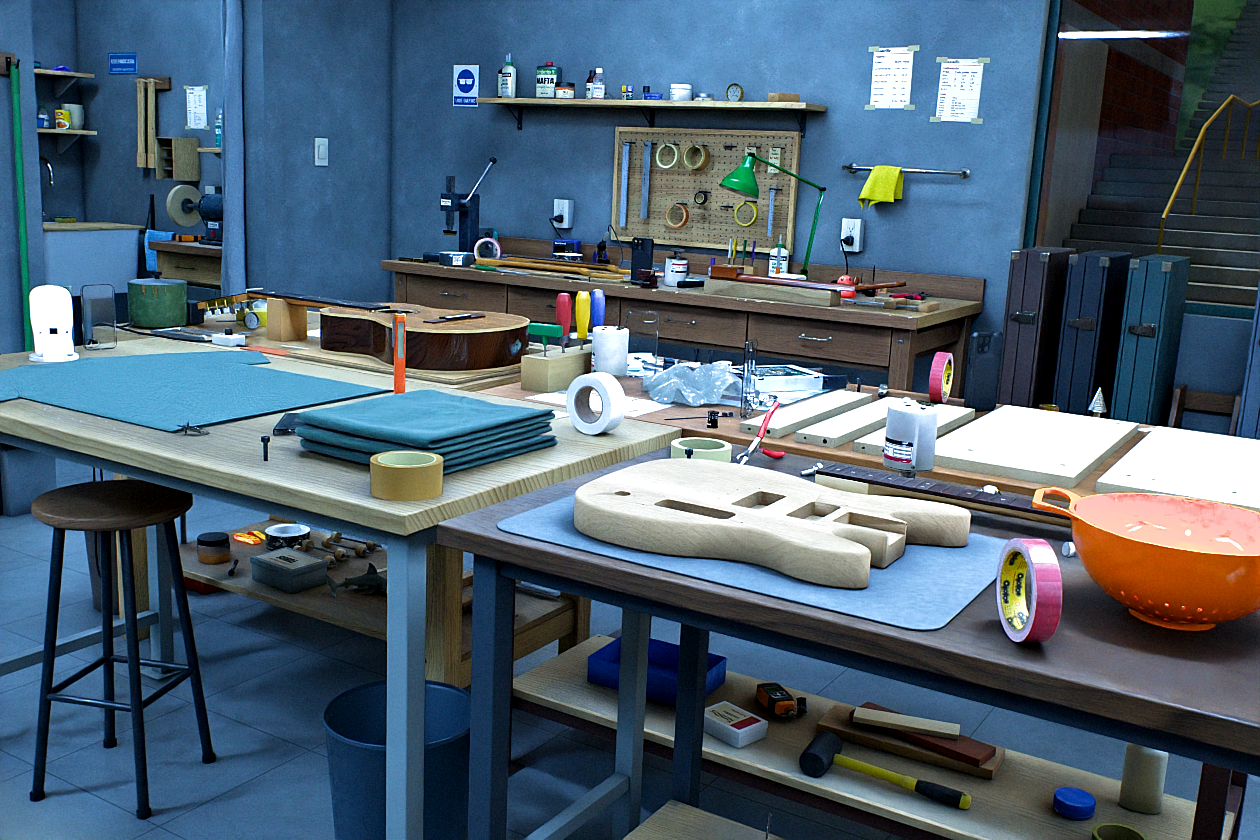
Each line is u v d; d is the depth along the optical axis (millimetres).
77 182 6878
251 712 2928
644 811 2563
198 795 2545
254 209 5133
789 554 1442
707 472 1742
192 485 1936
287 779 2626
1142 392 3688
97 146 6789
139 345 2891
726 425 2298
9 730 2785
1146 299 3642
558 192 5212
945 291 4377
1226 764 1176
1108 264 3685
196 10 6209
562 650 3195
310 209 5306
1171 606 1293
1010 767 2426
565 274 4505
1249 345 3519
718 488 1658
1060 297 3983
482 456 1910
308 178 5270
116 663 3167
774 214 4675
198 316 3248
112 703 2438
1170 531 1474
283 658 3246
